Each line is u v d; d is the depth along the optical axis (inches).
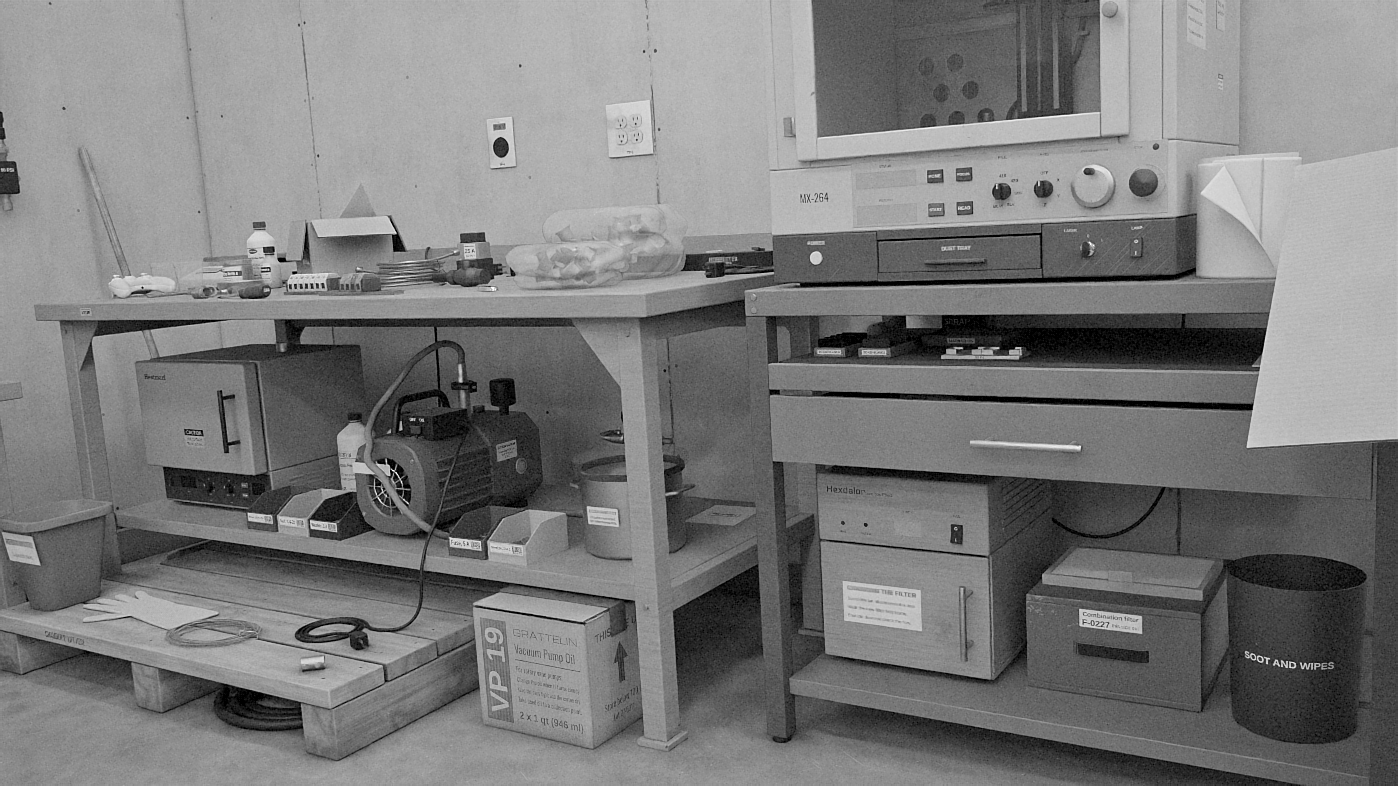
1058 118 70.49
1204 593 78.44
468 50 128.29
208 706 100.02
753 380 83.25
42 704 102.60
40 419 137.57
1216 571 82.12
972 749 84.14
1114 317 97.62
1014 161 72.87
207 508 122.47
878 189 77.71
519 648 89.86
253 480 117.38
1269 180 66.83
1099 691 79.93
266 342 152.69
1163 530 98.20
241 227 151.78
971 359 78.19
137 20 146.11
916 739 86.22
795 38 78.40
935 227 76.19
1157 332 86.94
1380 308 50.33
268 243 125.69
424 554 99.83
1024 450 73.55
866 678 85.54
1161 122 68.28
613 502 94.31
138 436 147.83
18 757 92.08
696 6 113.19
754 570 119.32
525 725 90.74
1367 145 86.53
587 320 85.05
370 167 138.47
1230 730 74.09
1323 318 51.51
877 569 85.50
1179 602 78.01
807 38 77.96
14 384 112.29
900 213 77.16
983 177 74.01
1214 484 68.09
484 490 109.54
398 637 97.53
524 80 125.03
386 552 102.40
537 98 124.51
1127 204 69.85
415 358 109.40
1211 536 96.31
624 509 94.21
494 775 84.42
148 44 147.41
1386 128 85.76
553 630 87.79
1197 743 72.62
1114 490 99.78
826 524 87.10
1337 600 69.92
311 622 102.61
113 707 101.01
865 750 84.95
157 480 150.16
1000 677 84.33
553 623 87.67
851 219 79.07
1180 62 68.21
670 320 86.32
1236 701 74.76
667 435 122.51
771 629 85.64
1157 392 68.94
